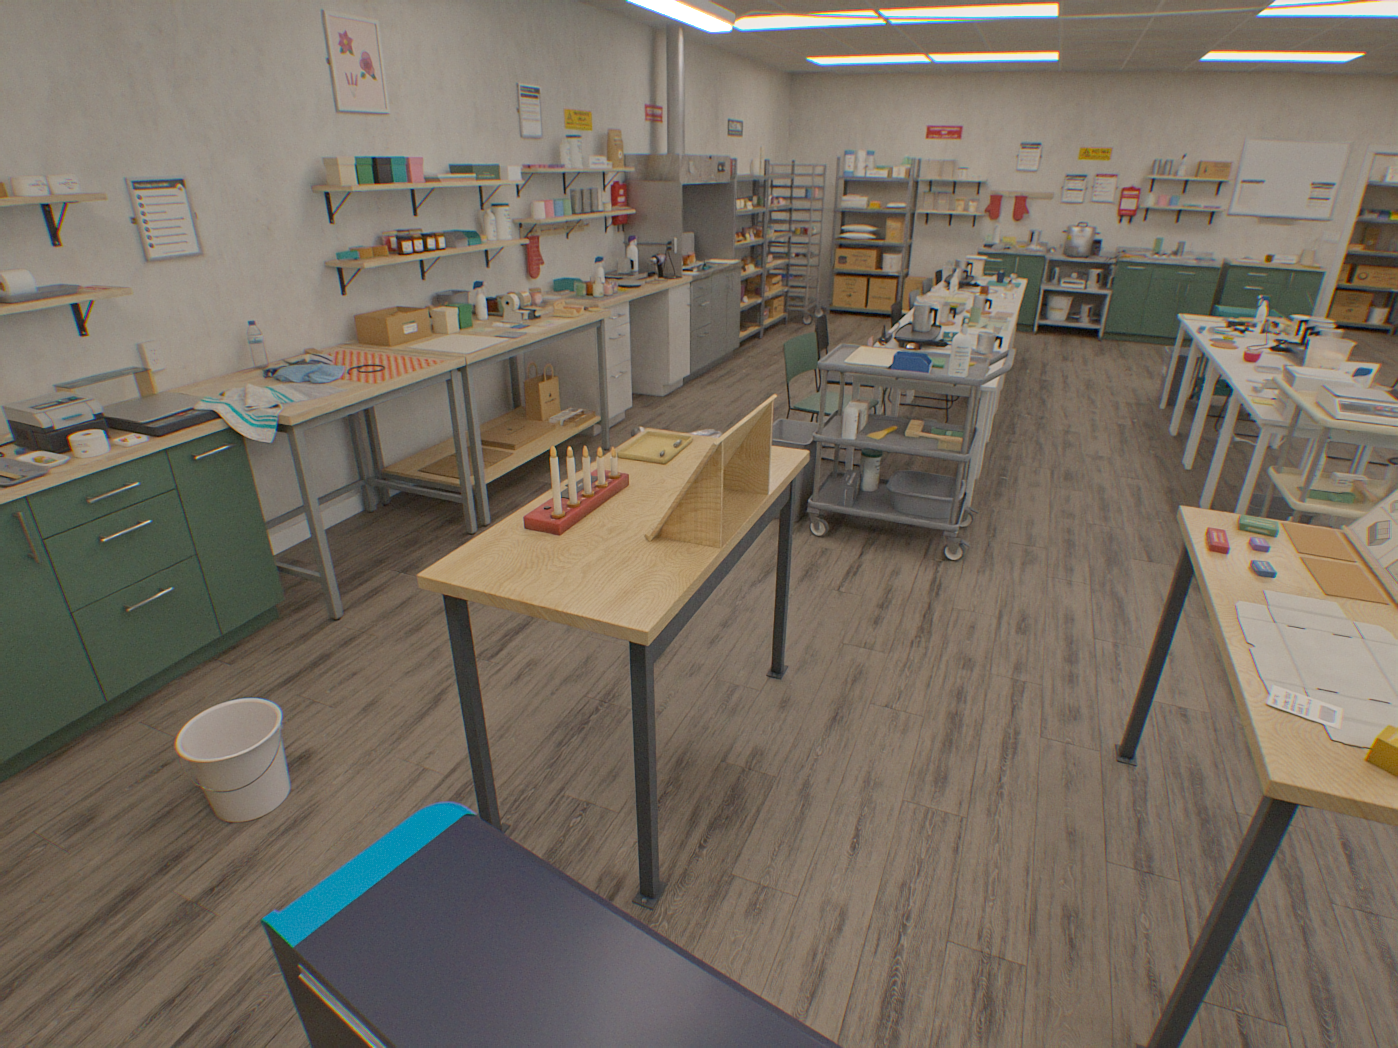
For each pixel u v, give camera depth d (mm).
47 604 2308
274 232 3427
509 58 4646
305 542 3856
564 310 4516
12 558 2197
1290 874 2050
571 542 1941
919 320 4756
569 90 5267
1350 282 9458
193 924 1896
